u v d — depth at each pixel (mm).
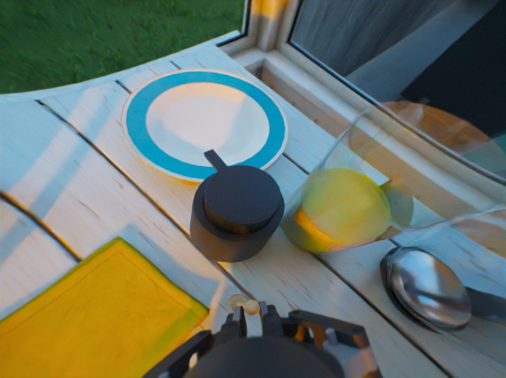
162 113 382
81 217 315
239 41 655
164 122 376
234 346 103
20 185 322
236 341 107
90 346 264
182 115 387
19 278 283
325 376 98
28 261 289
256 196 218
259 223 208
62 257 294
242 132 394
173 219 335
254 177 226
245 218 207
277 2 602
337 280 336
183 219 335
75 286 280
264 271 324
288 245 345
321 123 754
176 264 309
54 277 285
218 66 475
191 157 357
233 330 166
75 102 386
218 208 207
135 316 277
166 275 302
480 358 331
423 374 310
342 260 349
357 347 144
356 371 138
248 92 418
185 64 462
